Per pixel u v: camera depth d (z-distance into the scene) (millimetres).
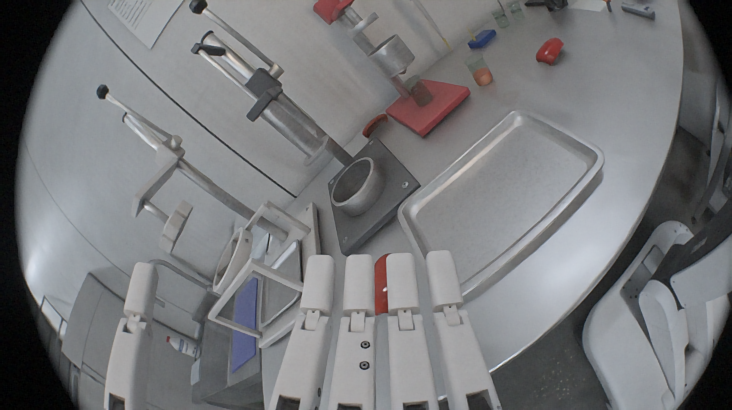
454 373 59
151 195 276
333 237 453
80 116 240
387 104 681
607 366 256
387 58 369
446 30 588
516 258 203
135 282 55
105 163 400
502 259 195
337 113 654
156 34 307
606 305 354
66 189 283
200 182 408
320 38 519
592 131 195
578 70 244
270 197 729
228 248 405
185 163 382
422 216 323
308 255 432
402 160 442
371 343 75
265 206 405
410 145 454
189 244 708
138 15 224
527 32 399
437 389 173
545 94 278
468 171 309
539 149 242
